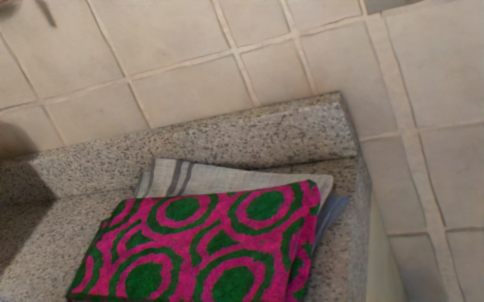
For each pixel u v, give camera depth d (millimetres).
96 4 472
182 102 493
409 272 499
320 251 367
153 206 452
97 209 536
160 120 512
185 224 415
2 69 549
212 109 485
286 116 438
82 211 545
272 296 312
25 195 605
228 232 386
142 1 455
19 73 544
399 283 491
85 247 491
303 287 330
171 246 400
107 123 537
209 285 352
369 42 406
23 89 553
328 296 334
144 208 455
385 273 448
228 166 484
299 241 356
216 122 471
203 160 491
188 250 388
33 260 509
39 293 462
